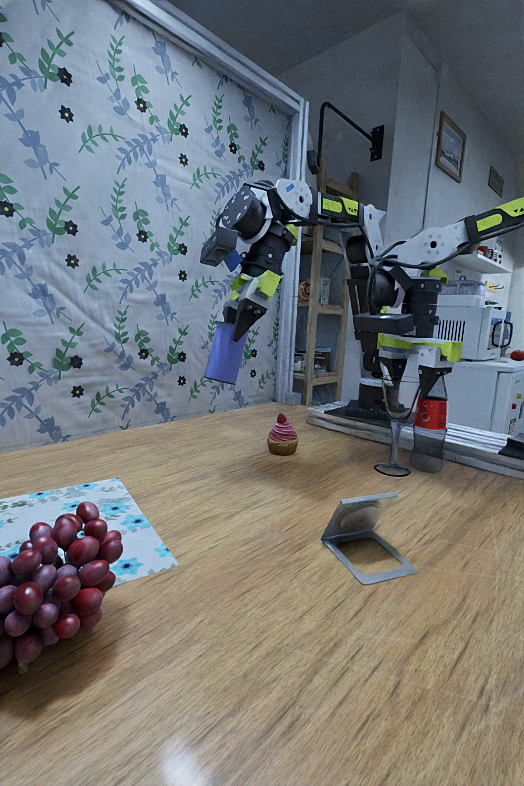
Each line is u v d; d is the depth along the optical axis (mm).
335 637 338
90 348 815
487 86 2283
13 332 710
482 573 435
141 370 909
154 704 273
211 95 933
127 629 336
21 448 749
